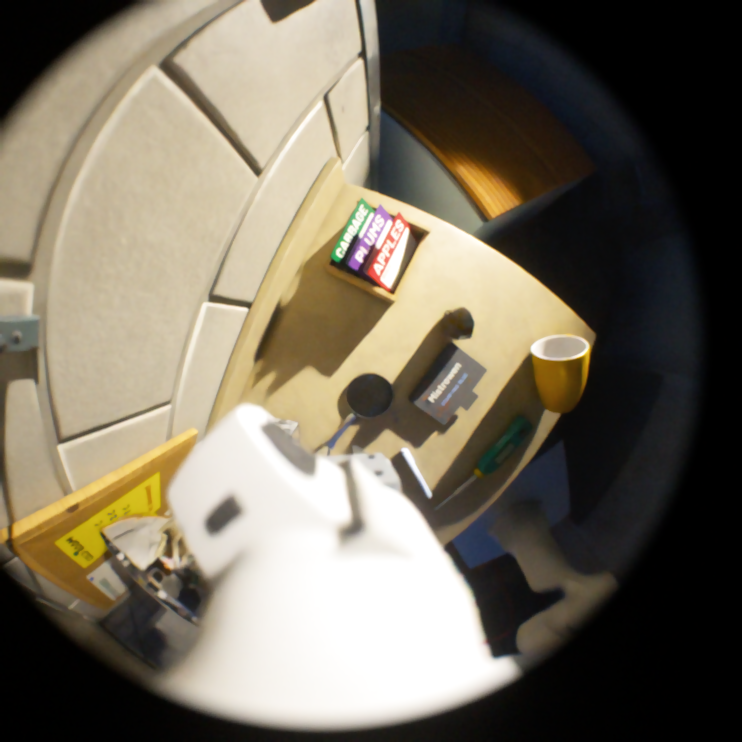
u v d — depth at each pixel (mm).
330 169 243
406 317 295
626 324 551
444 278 275
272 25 51
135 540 78
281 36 64
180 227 131
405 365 300
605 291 713
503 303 254
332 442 327
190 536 54
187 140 90
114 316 114
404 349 299
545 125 227
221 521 53
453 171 351
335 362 326
